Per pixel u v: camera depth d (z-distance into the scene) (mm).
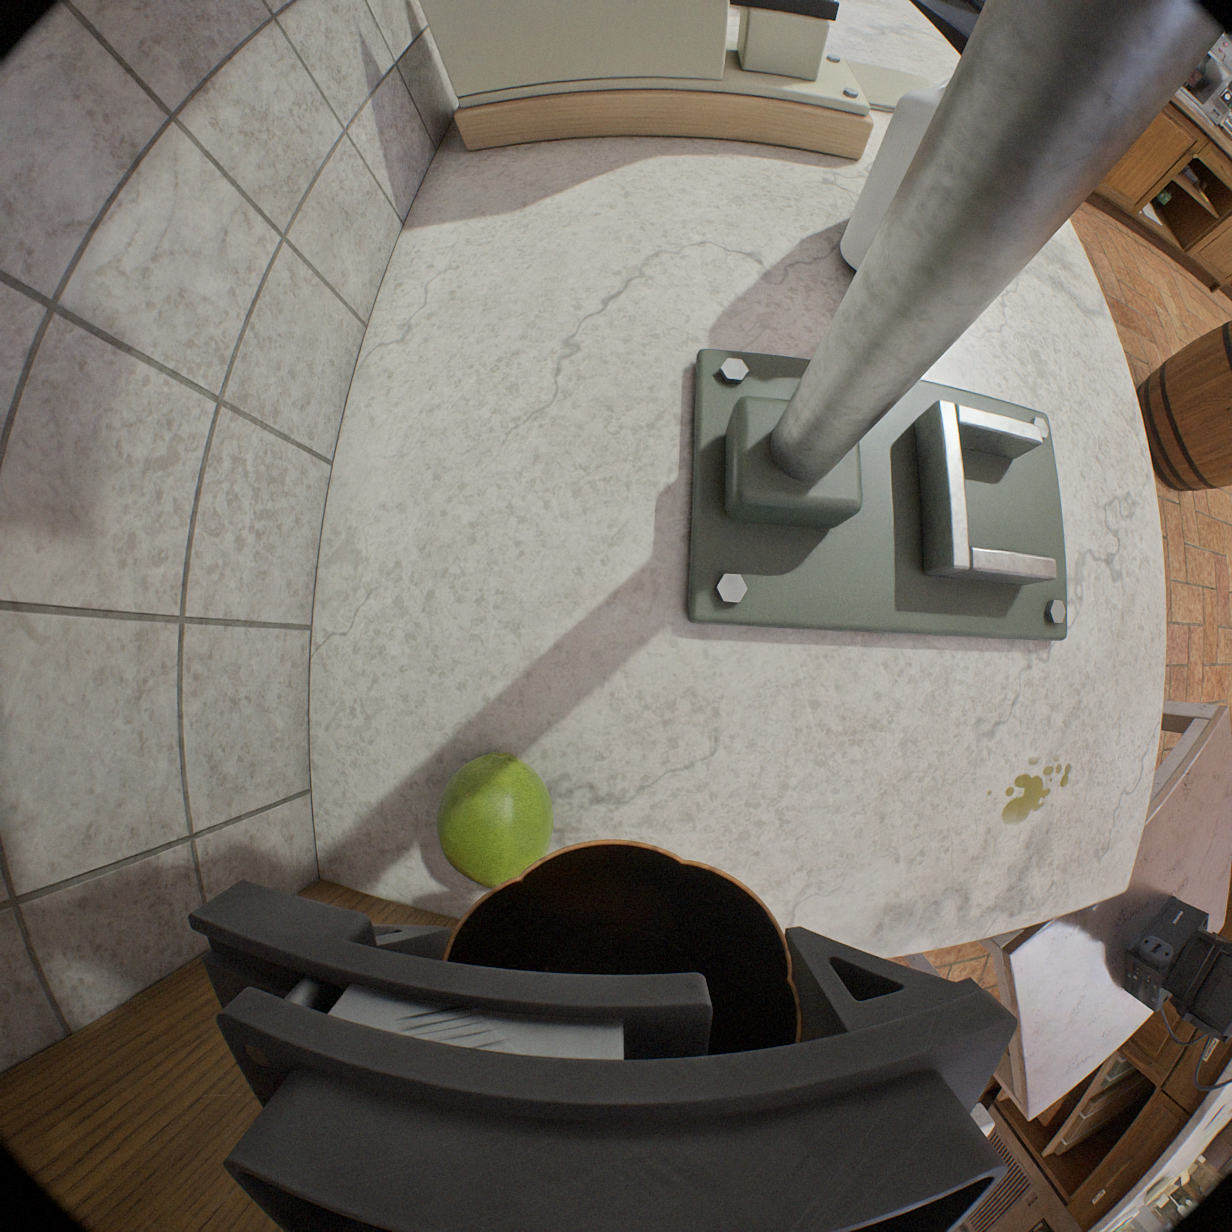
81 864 88
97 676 112
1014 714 233
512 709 252
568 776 248
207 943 144
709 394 243
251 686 208
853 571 232
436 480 264
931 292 73
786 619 233
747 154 272
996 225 50
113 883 101
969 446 228
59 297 66
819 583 233
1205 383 686
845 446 157
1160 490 1063
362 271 253
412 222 284
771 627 242
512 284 272
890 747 238
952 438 204
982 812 230
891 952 227
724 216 267
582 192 276
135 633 133
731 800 242
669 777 245
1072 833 222
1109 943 263
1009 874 224
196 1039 88
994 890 224
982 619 225
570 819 246
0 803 58
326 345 239
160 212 94
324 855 253
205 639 175
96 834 99
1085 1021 253
